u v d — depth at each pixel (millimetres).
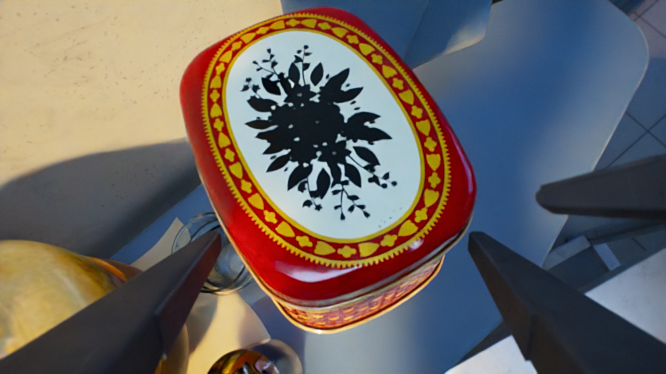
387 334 491
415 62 426
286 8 305
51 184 408
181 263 133
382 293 160
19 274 290
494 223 508
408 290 192
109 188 474
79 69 332
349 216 141
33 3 272
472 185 146
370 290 143
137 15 330
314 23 178
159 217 603
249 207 143
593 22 553
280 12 440
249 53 172
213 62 170
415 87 162
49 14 284
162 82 403
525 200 510
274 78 166
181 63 401
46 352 90
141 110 413
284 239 138
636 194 83
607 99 529
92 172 435
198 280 136
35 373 84
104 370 86
